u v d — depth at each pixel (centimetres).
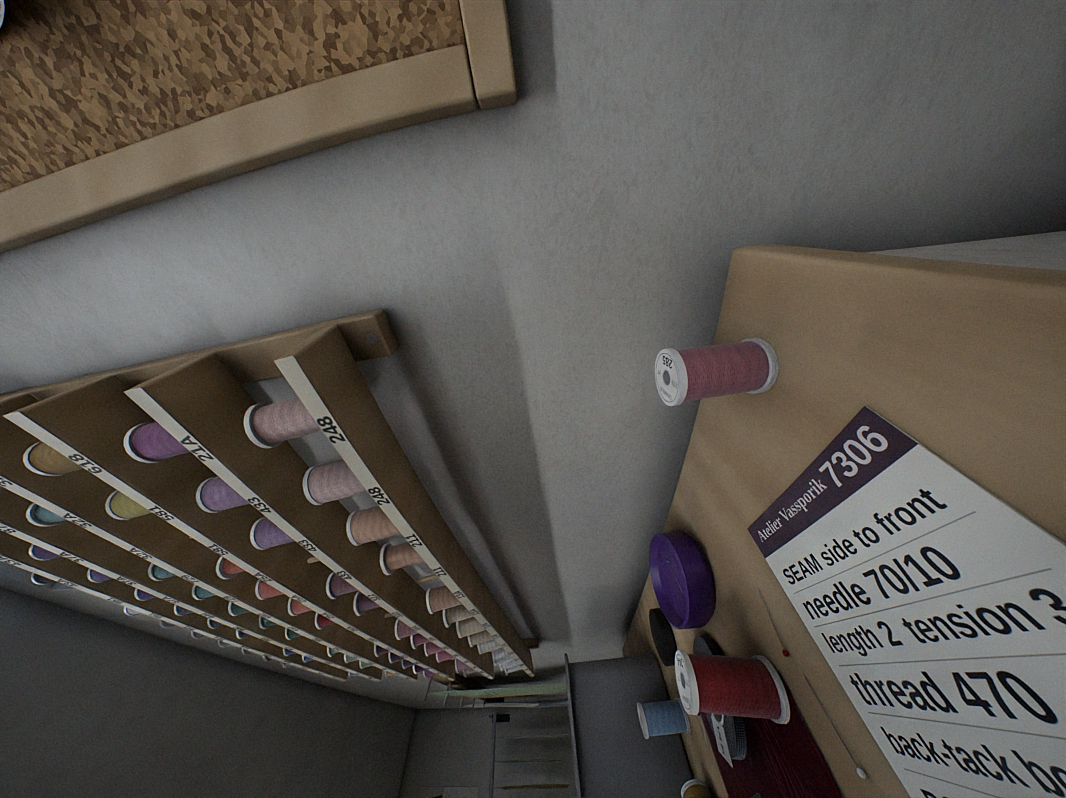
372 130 11.9
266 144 11.3
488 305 18.0
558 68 11.5
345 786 113.3
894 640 7.8
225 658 81.5
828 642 10.2
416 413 22.8
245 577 30.7
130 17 8.9
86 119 10.4
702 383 12.2
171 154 11.2
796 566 11.6
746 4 10.2
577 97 12.1
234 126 10.9
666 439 25.6
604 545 36.8
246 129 11.0
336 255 15.7
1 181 11.4
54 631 51.2
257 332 18.1
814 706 11.0
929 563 6.8
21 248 14.0
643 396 22.7
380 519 21.3
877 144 13.1
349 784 115.6
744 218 15.3
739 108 12.3
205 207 13.7
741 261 13.0
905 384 7.1
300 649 43.9
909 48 10.9
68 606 52.7
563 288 17.6
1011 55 10.9
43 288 15.4
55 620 51.6
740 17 10.5
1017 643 5.3
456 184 14.1
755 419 13.8
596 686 33.2
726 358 12.2
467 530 33.3
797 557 11.6
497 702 137.2
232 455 16.2
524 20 10.5
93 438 15.4
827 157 13.4
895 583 7.7
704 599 18.9
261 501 17.7
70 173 11.2
